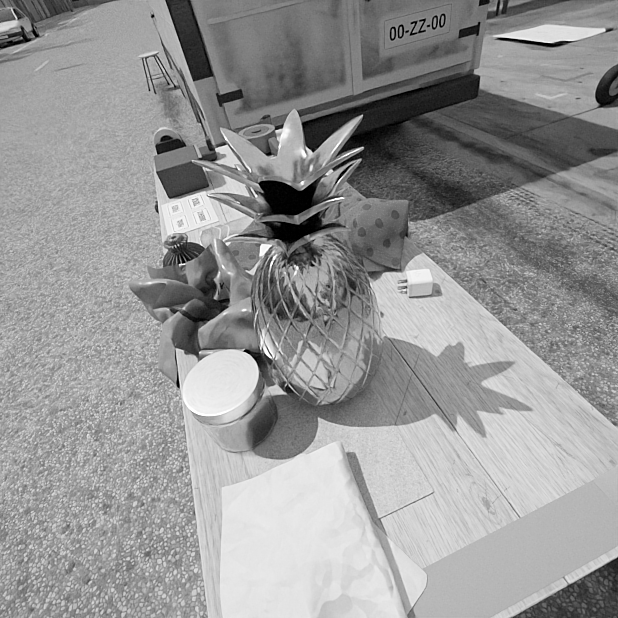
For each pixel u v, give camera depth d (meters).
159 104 4.837
